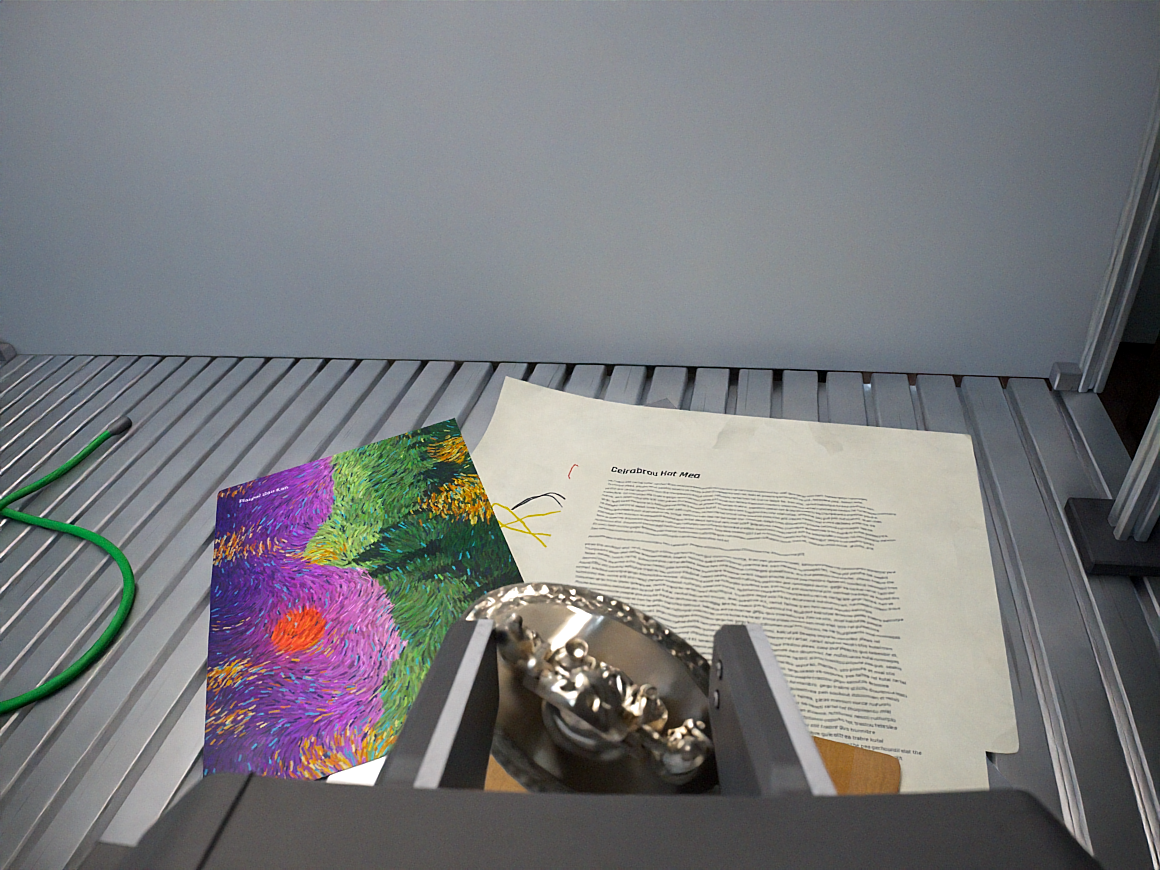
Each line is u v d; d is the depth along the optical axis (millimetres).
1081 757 330
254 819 69
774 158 526
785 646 407
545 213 596
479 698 120
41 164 681
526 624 156
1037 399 557
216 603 485
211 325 763
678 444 567
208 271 717
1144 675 358
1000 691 365
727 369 645
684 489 524
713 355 643
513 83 536
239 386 733
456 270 650
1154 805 305
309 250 673
